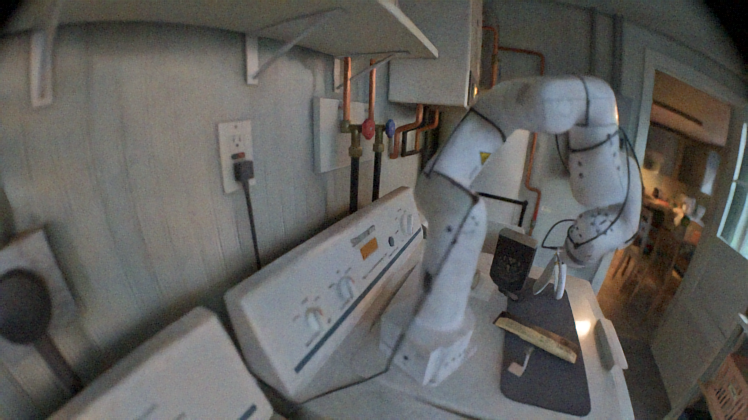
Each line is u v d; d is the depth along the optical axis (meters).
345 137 0.656
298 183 0.579
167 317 0.364
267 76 0.404
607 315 1.978
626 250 2.373
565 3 0.923
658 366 1.360
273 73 0.413
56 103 0.146
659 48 0.736
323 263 0.463
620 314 1.979
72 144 0.182
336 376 0.431
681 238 1.531
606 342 0.442
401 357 0.432
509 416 0.351
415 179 1.371
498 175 1.259
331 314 0.470
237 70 0.347
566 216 1.587
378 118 0.788
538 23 1.085
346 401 0.390
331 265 0.481
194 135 0.329
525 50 1.194
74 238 0.214
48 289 0.169
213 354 0.291
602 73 1.049
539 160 1.521
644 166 3.310
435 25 0.649
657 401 1.131
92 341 0.252
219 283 0.451
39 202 0.165
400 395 0.401
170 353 0.248
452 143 0.405
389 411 0.376
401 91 0.808
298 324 0.403
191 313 0.297
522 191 1.667
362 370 0.437
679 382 1.054
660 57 0.758
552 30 1.068
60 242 0.199
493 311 0.573
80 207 0.213
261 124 0.435
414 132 1.186
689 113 1.560
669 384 1.156
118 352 0.291
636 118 1.060
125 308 0.296
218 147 0.372
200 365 0.275
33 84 0.110
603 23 0.870
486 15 1.008
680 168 2.869
